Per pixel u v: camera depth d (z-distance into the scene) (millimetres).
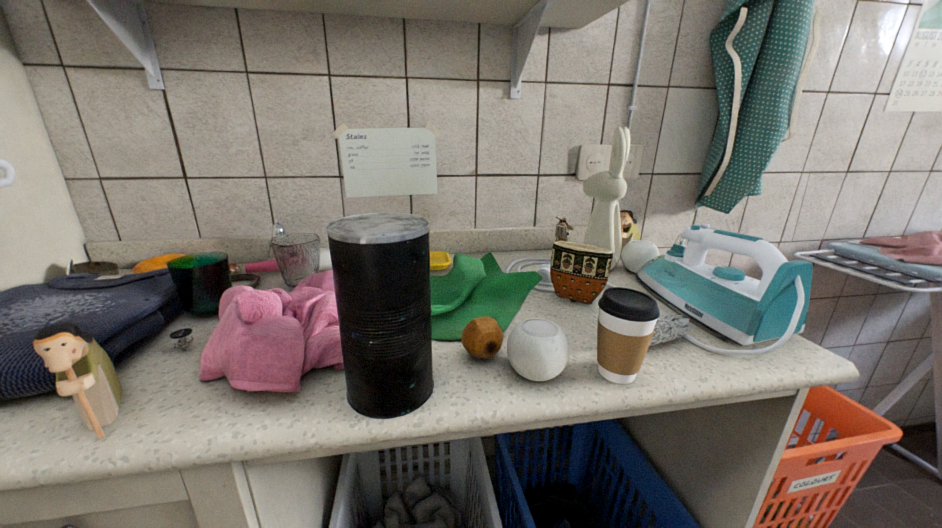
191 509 398
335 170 799
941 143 1057
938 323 981
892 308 1262
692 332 549
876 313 1256
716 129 899
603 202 749
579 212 934
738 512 636
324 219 830
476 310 604
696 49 844
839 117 970
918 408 1496
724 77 815
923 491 1248
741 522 631
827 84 931
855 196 1069
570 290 629
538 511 1068
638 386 430
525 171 872
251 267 730
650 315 391
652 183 941
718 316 579
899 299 1252
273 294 487
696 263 608
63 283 582
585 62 812
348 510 793
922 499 1221
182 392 412
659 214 976
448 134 814
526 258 850
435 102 787
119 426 364
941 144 1059
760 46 787
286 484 529
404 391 374
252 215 801
